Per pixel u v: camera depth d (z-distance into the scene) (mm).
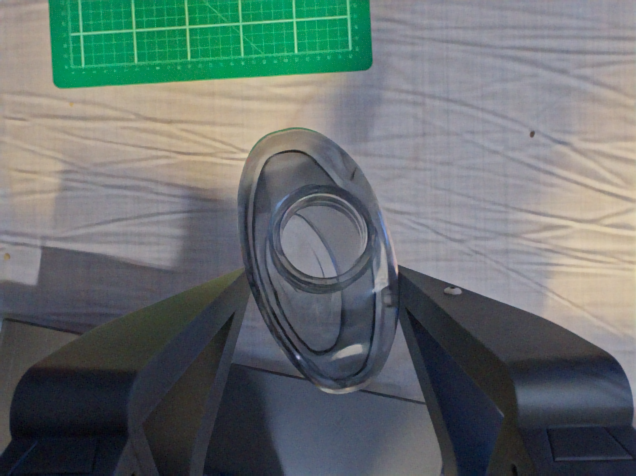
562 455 66
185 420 104
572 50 390
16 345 355
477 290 393
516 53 392
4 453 68
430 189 394
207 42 397
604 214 390
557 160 391
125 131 402
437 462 346
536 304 392
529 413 69
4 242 405
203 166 400
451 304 102
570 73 390
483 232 393
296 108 397
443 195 394
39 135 404
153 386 77
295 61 395
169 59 398
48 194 404
